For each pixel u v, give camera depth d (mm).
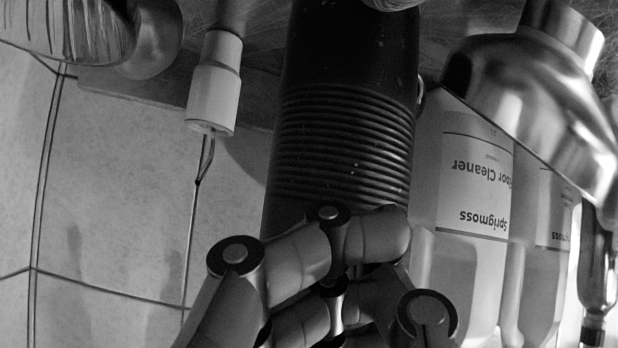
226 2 239
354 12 165
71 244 307
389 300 83
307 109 168
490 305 272
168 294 338
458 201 273
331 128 160
